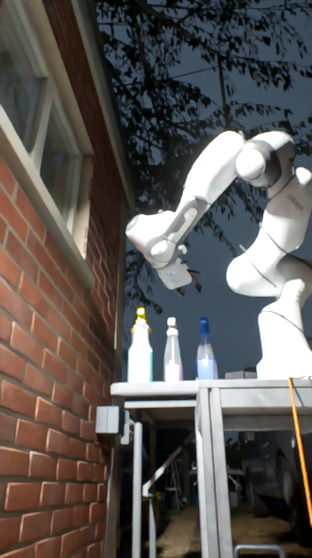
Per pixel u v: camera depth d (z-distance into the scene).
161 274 1.381
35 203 1.195
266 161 0.892
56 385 1.311
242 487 11.371
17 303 1.061
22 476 1.034
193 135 3.448
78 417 1.530
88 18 1.867
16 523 0.987
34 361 1.148
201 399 0.780
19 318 1.069
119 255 2.540
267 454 4.341
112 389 1.305
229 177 1.042
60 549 1.270
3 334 0.974
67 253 1.454
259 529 4.466
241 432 7.182
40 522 1.127
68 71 1.657
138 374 1.366
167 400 1.285
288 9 3.582
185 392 1.258
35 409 1.142
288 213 0.956
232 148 0.989
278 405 0.764
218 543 0.674
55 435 1.274
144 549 3.024
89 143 1.954
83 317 1.667
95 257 1.930
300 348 0.929
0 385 0.944
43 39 1.497
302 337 0.975
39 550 1.107
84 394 1.613
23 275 1.105
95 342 1.840
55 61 1.575
